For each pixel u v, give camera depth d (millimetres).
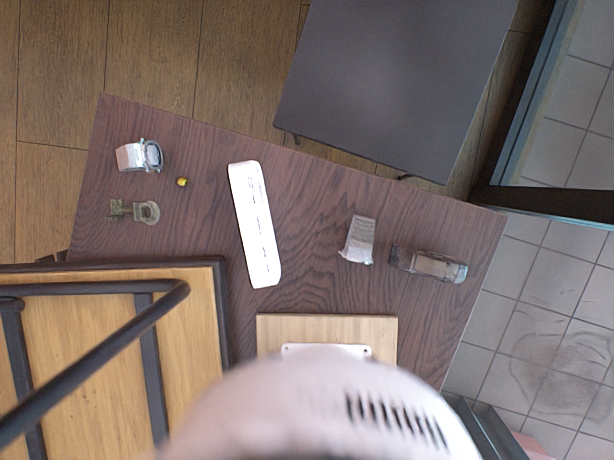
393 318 525
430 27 741
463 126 766
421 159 781
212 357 515
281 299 543
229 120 1244
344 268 531
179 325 511
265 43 1200
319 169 512
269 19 1188
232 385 86
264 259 464
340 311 541
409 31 745
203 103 1241
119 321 516
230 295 547
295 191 518
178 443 73
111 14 1215
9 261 1372
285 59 1204
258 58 1208
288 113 784
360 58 758
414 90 761
